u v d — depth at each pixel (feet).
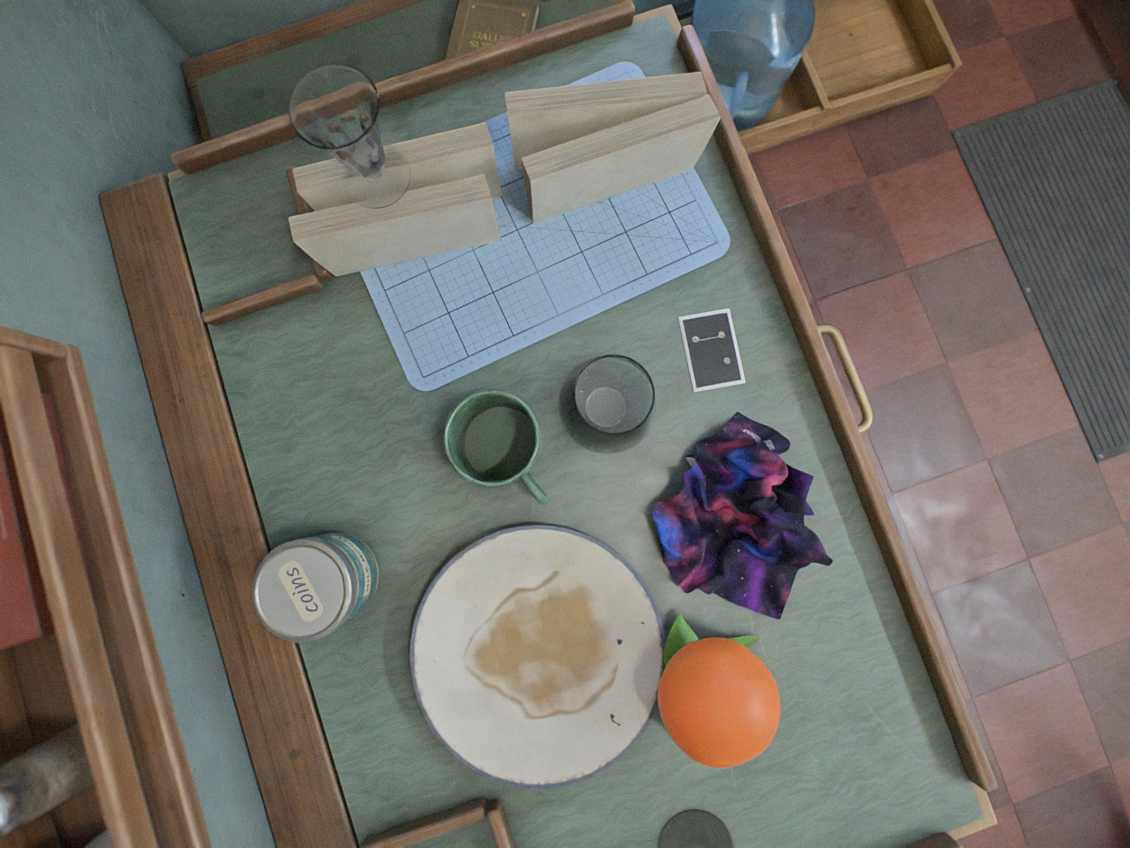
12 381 1.130
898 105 4.637
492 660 1.914
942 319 4.454
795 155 4.612
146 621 1.259
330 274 2.031
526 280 2.045
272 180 2.110
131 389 1.961
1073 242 4.481
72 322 1.792
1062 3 4.702
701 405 1.998
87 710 1.057
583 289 2.037
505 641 1.919
